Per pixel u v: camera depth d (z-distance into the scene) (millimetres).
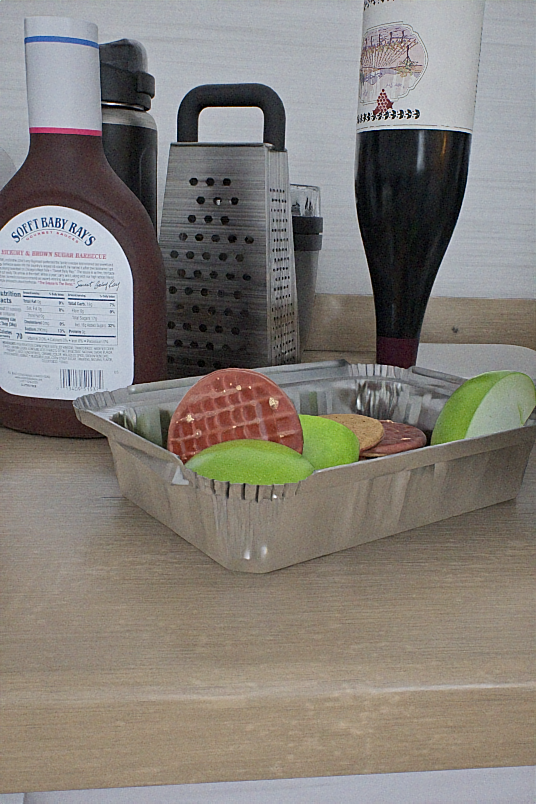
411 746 244
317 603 278
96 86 427
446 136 476
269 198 533
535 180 805
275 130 533
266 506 288
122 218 429
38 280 434
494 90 777
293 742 238
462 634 261
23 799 240
